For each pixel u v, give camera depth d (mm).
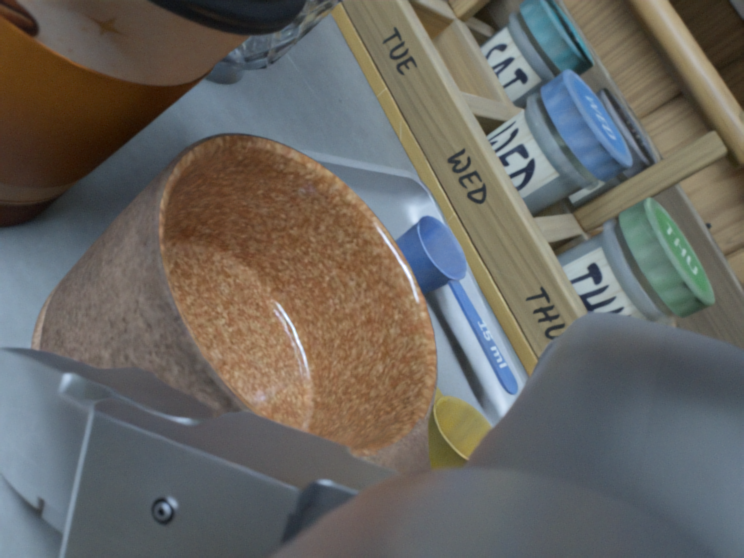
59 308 159
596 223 434
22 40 117
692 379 81
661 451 68
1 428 113
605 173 378
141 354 131
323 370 216
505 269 375
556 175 384
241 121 292
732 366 88
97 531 89
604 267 365
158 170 237
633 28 535
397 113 406
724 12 494
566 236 410
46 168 154
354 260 206
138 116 146
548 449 70
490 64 489
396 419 168
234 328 206
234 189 189
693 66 386
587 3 555
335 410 202
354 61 418
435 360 183
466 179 383
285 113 323
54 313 161
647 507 60
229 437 91
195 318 197
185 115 265
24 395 109
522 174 390
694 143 393
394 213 352
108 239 150
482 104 419
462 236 389
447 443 237
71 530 90
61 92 129
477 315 306
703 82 384
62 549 92
